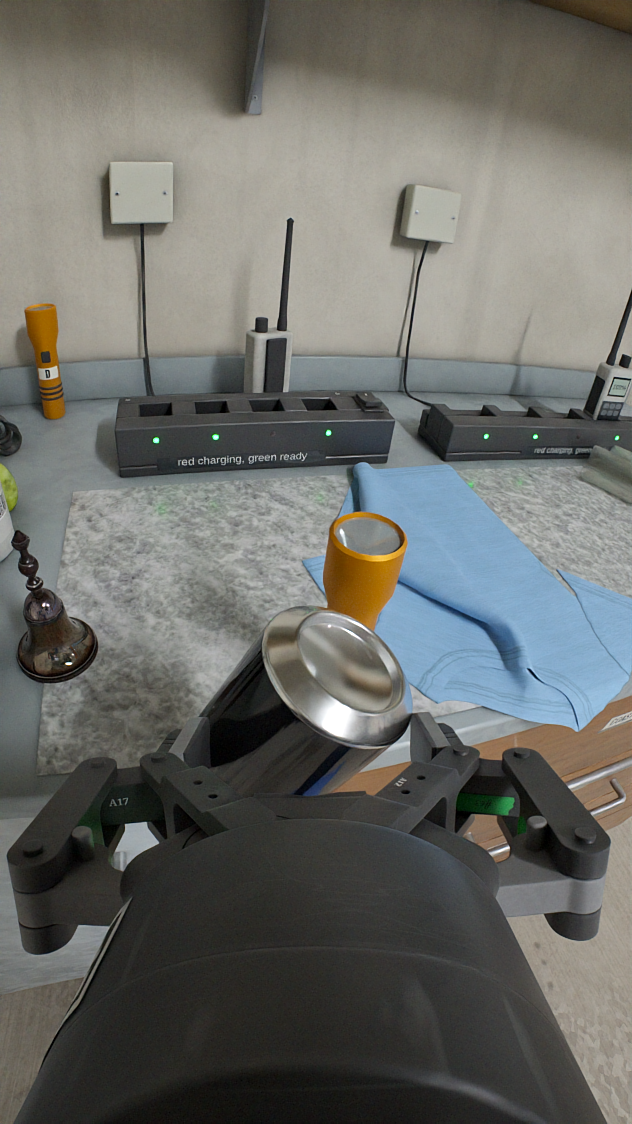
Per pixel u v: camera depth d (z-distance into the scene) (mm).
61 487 560
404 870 66
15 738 320
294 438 609
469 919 59
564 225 753
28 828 108
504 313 839
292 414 609
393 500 568
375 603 280
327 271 731
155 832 144
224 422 577
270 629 188
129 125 542
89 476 582
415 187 645
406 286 773
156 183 570
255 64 477
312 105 575
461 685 394
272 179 628
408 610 454
